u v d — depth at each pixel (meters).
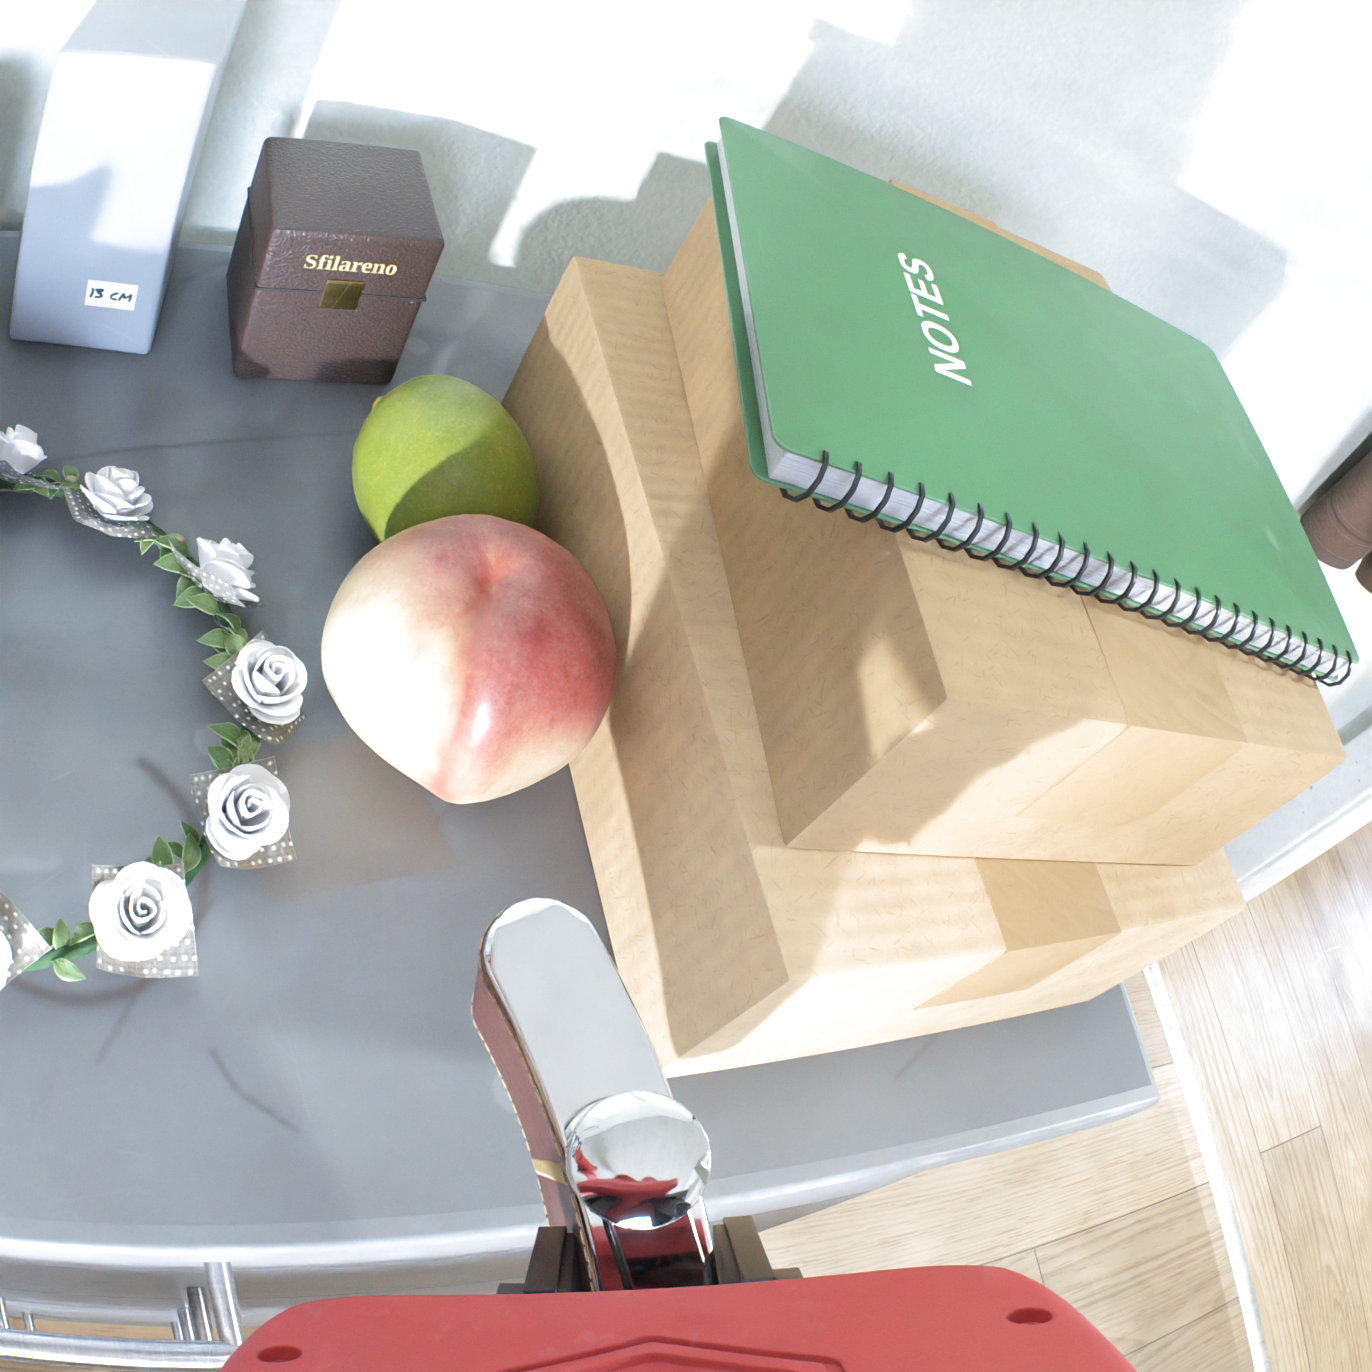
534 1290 0.165
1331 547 0.807
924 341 0.298
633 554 0.347
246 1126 0.277
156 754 0.320
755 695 0.314
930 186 0.528
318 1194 0.276
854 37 0.446
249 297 0.384
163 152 0.323
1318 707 0.320
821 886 0.293
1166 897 0.351
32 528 0.337
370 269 0.387
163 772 0.319
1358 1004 1.836
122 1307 0.573
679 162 0.490
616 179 0.491
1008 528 0.265
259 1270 0.404
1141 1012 1.579
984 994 0.351
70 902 0.285
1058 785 0.288
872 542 0.273
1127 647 0.284
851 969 0.284
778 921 0.281
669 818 0.325
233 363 0.406
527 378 0.425
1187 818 0.326
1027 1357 0.103
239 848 0.295
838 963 0.282
